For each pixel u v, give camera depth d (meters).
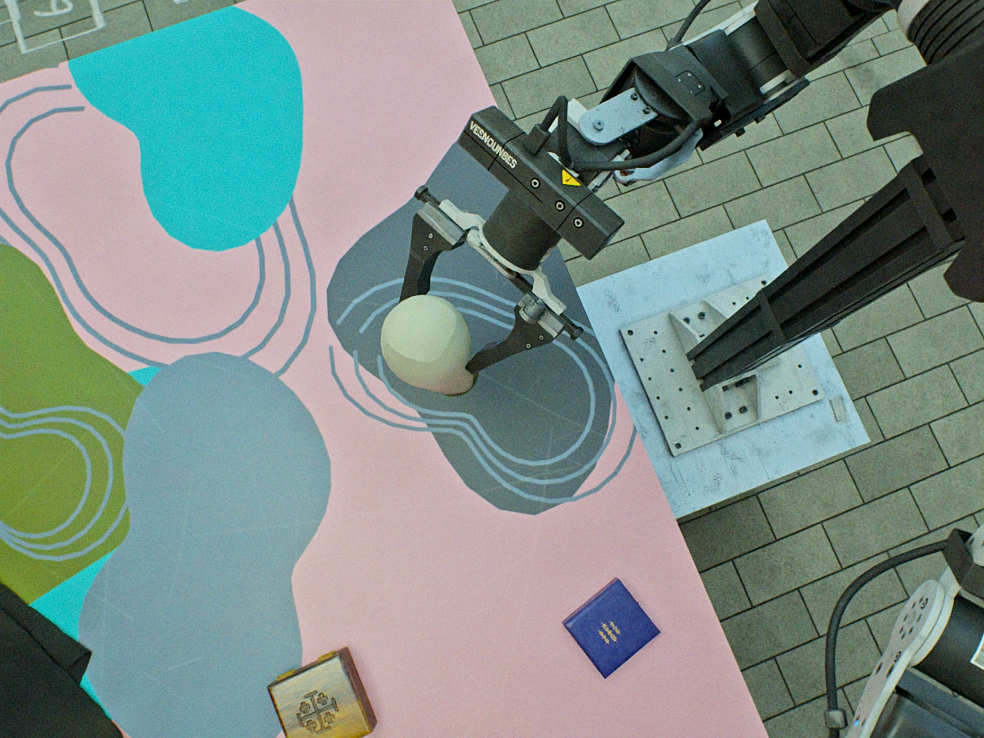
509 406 0.835
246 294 0.857
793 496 1.529
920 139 0.455
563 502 0.815
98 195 0.879
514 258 0.585
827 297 0.685
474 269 0.866
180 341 0.846
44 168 0.885
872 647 1.472
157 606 0.789
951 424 1.561
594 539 0.808
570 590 0.797
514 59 1.717
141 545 0.801
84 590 0.792
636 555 0.805
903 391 1.574
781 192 1.659
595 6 1.746
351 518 0.809
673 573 0.802
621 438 0.830
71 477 0.815
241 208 0.878
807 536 1.513
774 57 0.627
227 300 0.856
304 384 0.838
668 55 0.572
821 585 1.495
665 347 1.091
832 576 1.498
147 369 0.839
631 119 0.544
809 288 0.692
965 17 0.403
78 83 0.908
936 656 0.470
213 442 0.824
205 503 0.811
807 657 1.468
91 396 0.832
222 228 0.873
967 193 0.434
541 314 0.608
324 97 0.907
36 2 1.734
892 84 0.464
